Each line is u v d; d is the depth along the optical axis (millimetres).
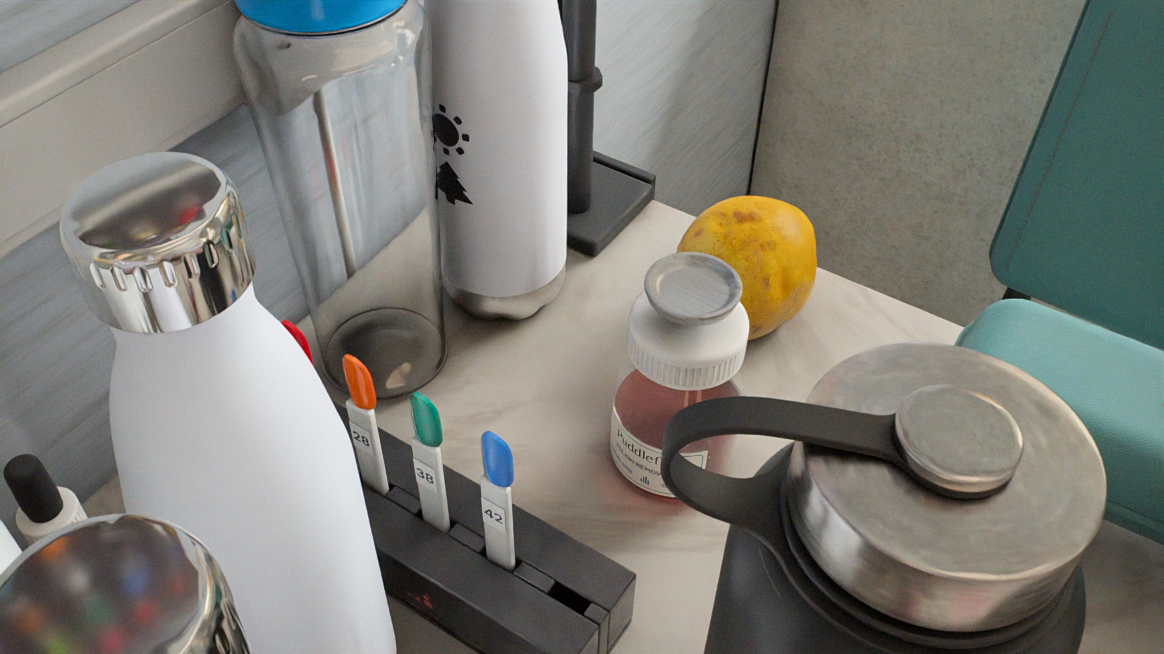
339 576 341
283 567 316
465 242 545
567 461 524
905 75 1059
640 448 484
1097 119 778
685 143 1043
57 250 465
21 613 176
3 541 250
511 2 458
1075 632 250
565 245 581
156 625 175
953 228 1134
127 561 184
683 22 925
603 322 592
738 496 263
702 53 989
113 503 503
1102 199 803
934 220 1142
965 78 1025
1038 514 226
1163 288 808
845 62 1089
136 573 182
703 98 1036
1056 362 472
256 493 296
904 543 221
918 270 1193
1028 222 847
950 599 221
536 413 545
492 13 458
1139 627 461
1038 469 235
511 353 575
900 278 1214
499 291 564
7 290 451
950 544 221
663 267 456
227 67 476
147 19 434
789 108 1161
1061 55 958
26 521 407
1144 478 439
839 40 1077
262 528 303
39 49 418
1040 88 988
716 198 1188
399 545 442
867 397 249
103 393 523
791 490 249
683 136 1032
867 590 231
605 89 851
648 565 482
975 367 257
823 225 1232
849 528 224
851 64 1086
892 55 1054
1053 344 480
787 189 1230
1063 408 248
